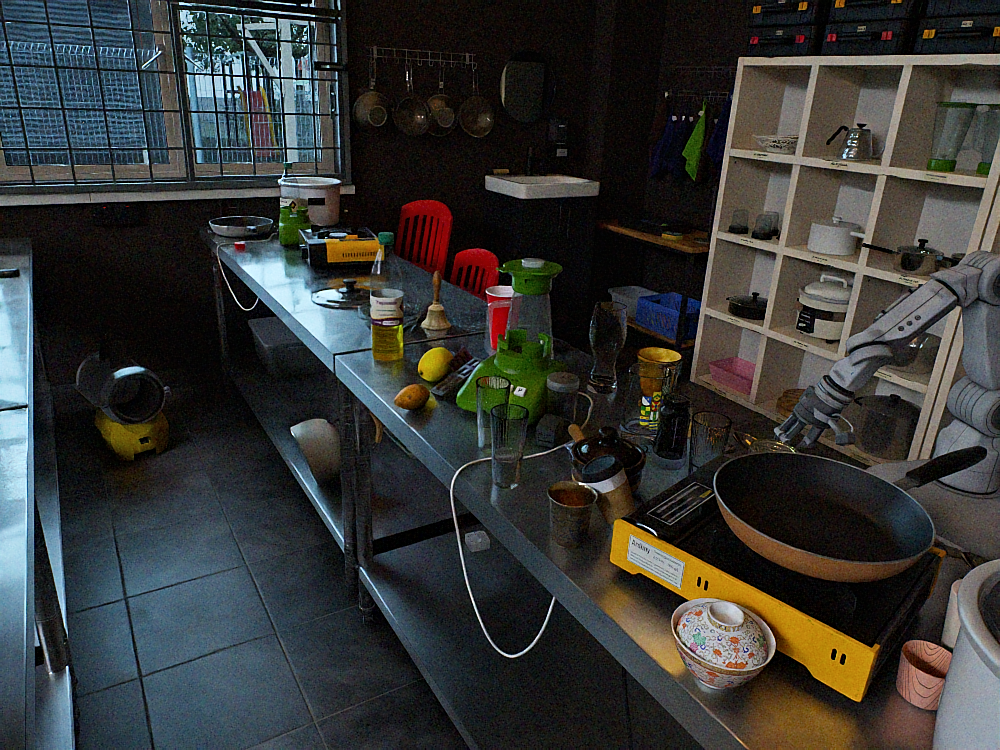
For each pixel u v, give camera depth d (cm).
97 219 304.9
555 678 160.6
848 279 333.6
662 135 410.0
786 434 120.8
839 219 312.8
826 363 350.3
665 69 411.4
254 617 202.9
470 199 398.4
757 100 339.4
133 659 186.5
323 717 172.1
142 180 311.7
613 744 145.0
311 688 180.2
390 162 367.2
